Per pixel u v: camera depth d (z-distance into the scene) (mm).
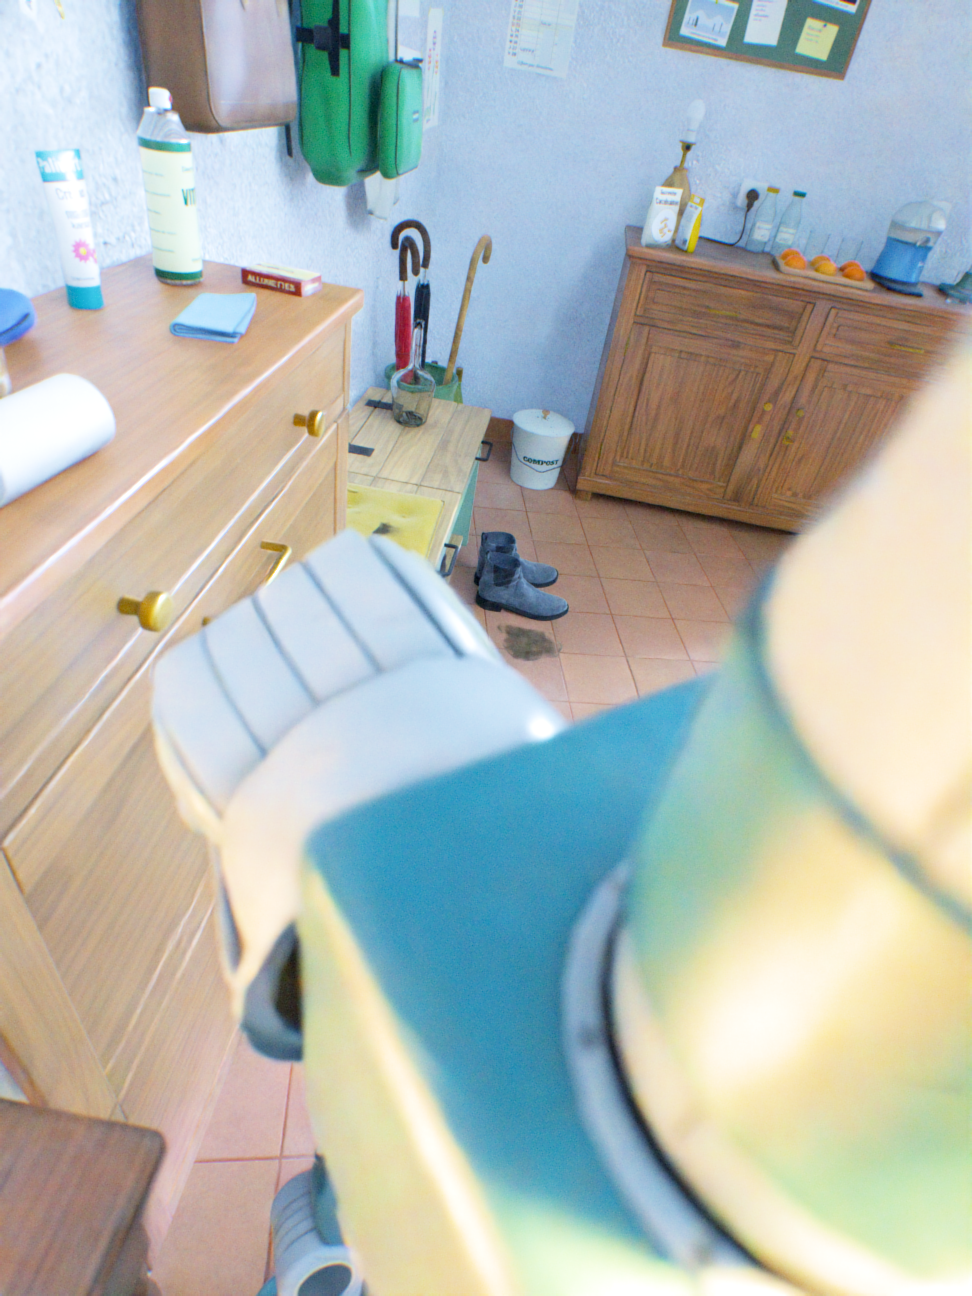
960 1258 69
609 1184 100
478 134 2515
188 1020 863
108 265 877
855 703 60
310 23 1148
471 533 2526
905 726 56
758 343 2403
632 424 2629
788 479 2674
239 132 1128
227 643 223
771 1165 79
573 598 2309
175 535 590
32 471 440
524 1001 118
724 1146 89
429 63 2179
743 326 2386
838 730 62
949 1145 62
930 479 53
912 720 55
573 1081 110
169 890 727
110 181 849
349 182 1303
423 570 242
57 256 788
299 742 188
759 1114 77
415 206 2381
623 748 166
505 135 2507
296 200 1402
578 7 2276
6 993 475
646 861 98
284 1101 1130
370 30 1179
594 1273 93
